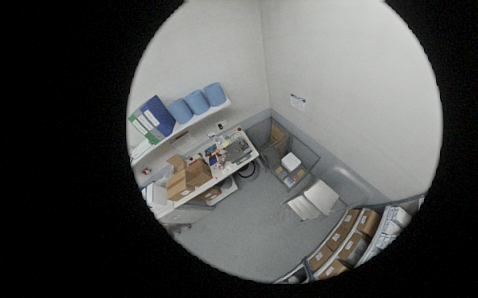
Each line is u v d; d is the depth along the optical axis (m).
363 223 0.544
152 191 0.337
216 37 0.541
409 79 0.204
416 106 0.215
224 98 0.806
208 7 0.317
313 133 1.012
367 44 0.284
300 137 1.272
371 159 0.554
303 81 0.764
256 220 1.026
